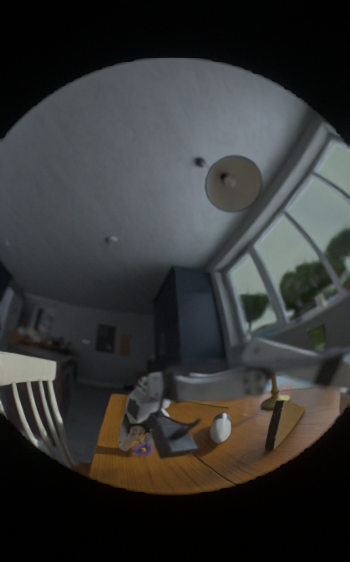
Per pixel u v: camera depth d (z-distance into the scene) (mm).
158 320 2329
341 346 287
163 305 2122
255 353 84
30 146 361
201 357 1249
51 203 1014
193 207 1328
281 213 1063
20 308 2137
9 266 1690
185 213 1390
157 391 117
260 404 211
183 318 1458
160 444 64
